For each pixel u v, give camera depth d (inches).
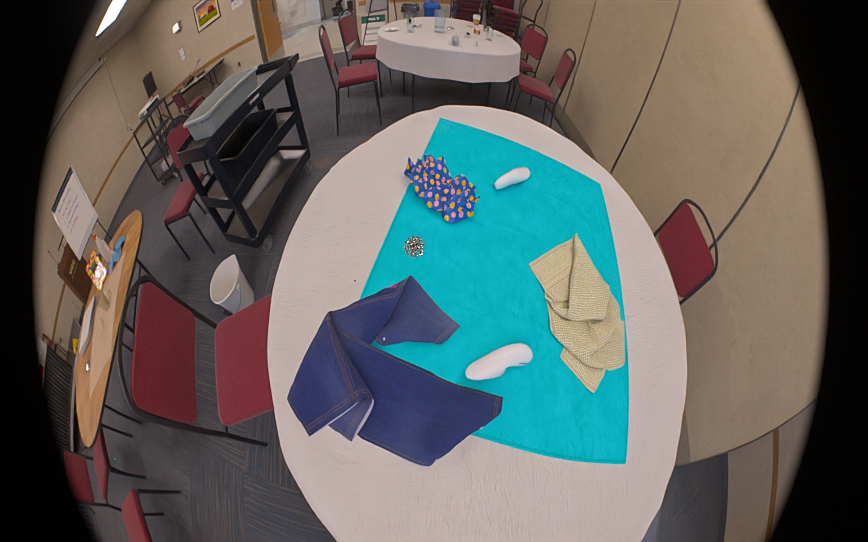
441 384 18.93
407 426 17.27
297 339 19.59
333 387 17.54
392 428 17.14
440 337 20.04
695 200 33.30
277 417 15.90
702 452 22.88
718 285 26.56
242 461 33.84
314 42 169.31
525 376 19.52
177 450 28.66
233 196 39.03
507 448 16.78
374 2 91.96
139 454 20.65
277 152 67.70
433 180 28.81
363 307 20.45
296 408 16.02
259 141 45.99
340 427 16.67
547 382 19.27
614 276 25.07
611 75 58.27
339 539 12.32
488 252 25.25
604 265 25.72
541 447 16.68
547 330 21.54
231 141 45.22
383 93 101.88
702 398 27.93
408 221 26.50
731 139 16.66
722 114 17.53
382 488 14.99
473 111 38.66
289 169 63.18
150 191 75.29
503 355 18.11
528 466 16.02
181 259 54.70
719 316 25.76
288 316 20.18
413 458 15.79
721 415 19.75
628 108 54.22
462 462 16.28
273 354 18.11
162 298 18.36
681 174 37.24
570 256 25.32
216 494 27.97
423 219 26.75
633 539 10.42
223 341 28.13
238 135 47.35
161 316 17.44
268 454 36.10
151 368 13.26
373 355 19.21
